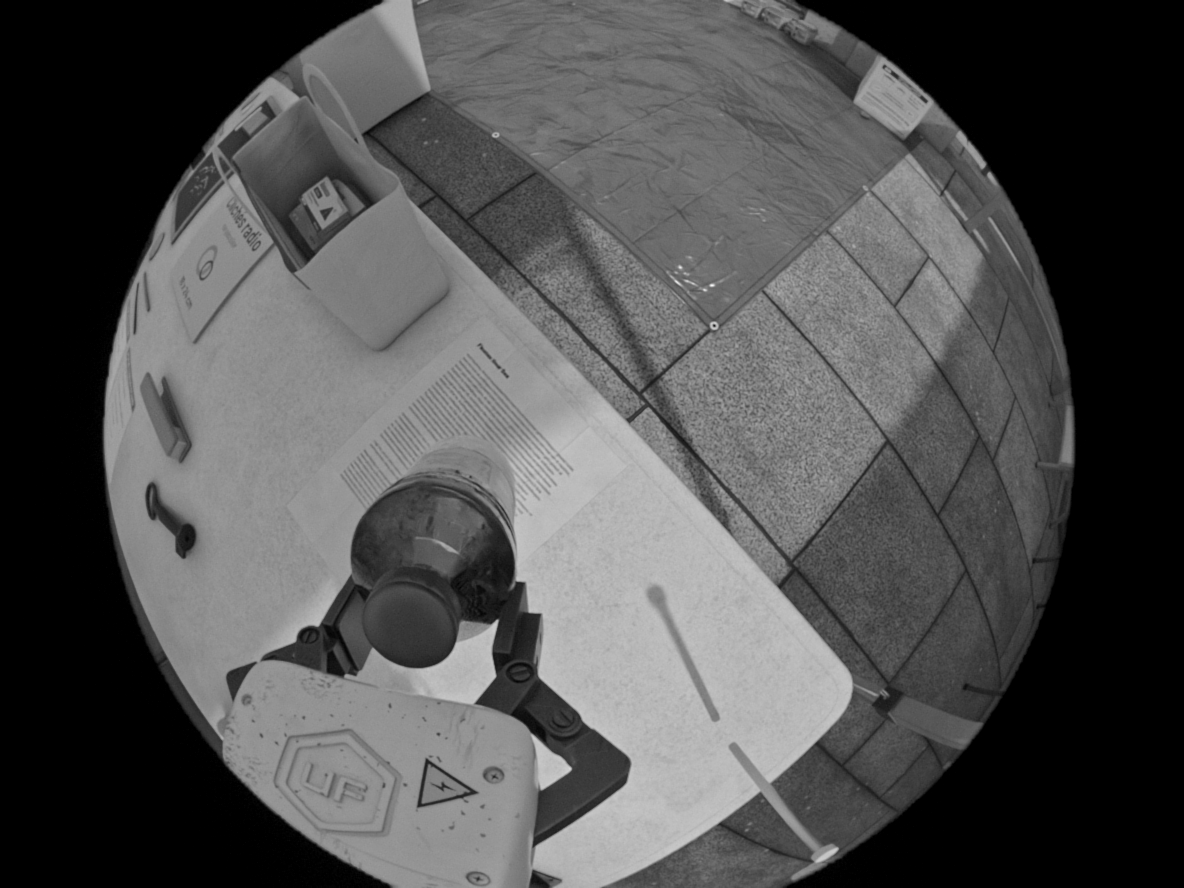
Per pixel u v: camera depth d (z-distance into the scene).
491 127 1.337
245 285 0.466
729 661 0.439
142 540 0.407
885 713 0.568
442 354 0.466
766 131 1.402
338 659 0.150
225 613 0.410
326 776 0.081
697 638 0.441
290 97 0.521
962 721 0.370
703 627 0.443
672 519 0.456
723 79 1.440
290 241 0.400
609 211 1.305
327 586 0.427
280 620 0.417
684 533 0.455
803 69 1.512
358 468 0.446
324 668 0.135
